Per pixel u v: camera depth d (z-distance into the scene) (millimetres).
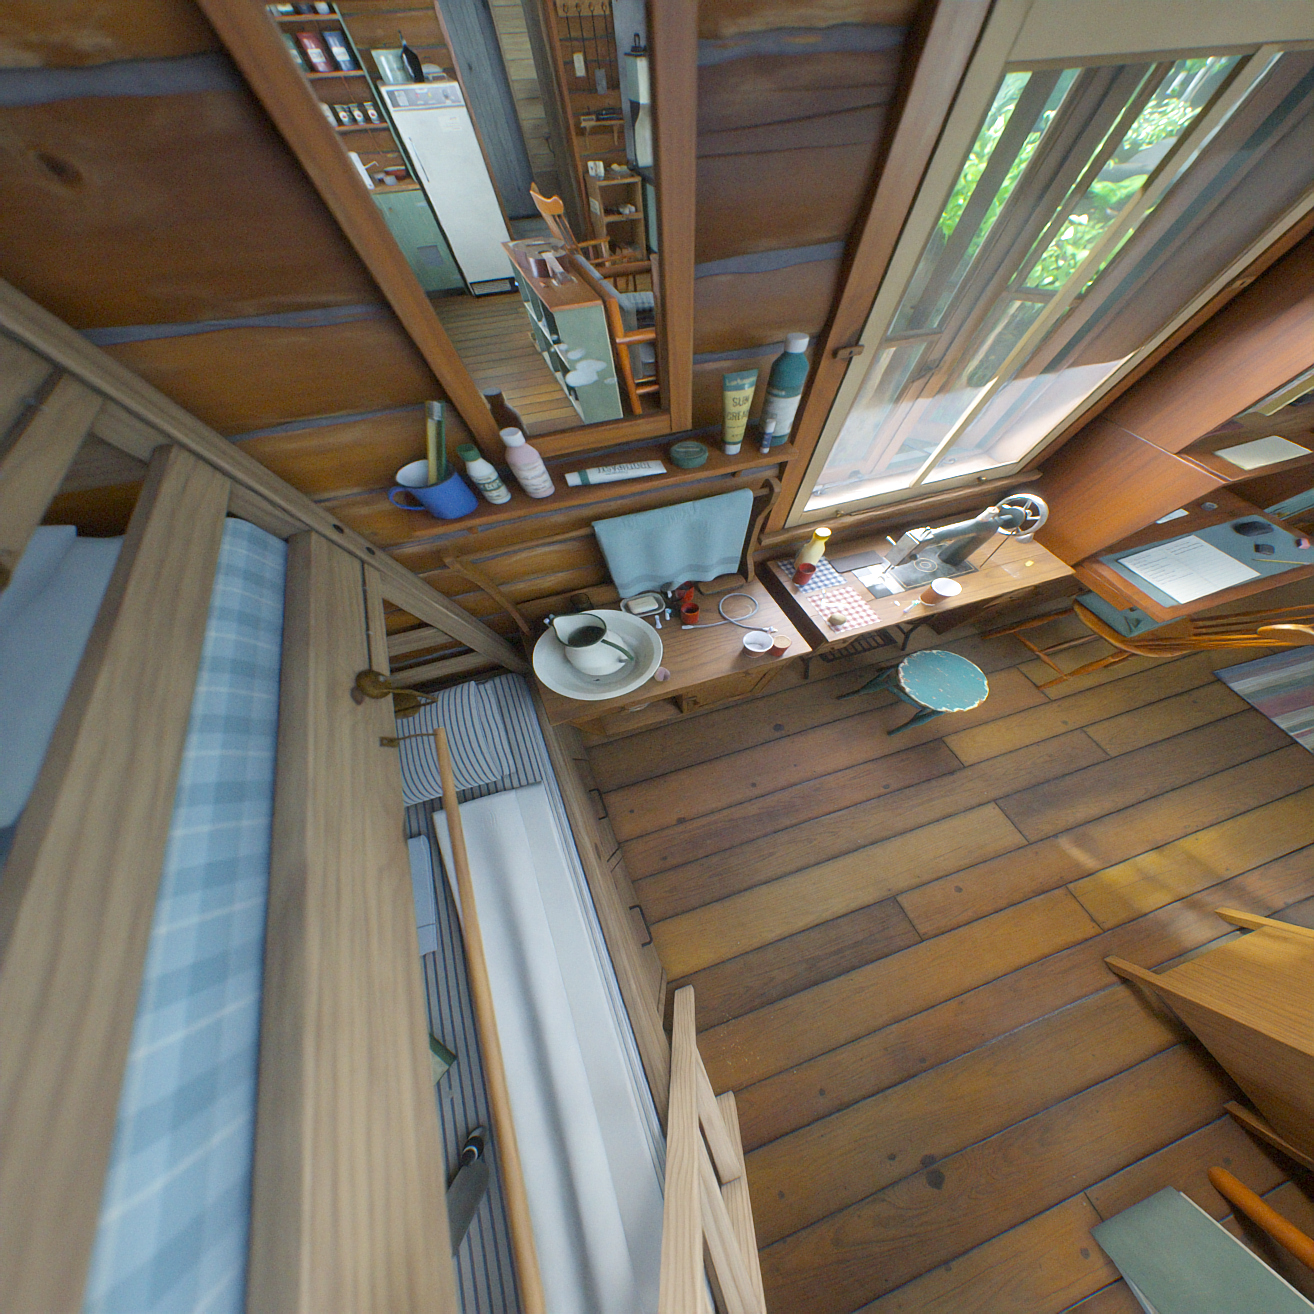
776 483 818
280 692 451
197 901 309
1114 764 1604
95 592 415
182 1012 275
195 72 287
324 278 400
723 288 515
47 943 211
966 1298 965
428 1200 326
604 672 971
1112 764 1604
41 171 301
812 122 397
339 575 597
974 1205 1036
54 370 346
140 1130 239
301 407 500
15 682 352
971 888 1396
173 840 317
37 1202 178
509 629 1231
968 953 1303
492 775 1119
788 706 1761
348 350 458
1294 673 1784
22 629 372
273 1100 283
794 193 443
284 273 388
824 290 551
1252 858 1425
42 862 222
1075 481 1161
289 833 373
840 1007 1242
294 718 433
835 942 1327
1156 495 1018
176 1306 221
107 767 264
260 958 329
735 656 1082
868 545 1284
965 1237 1011
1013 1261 990
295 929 334
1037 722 1700
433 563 843
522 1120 770
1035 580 1196
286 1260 246
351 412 526
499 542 841
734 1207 850
